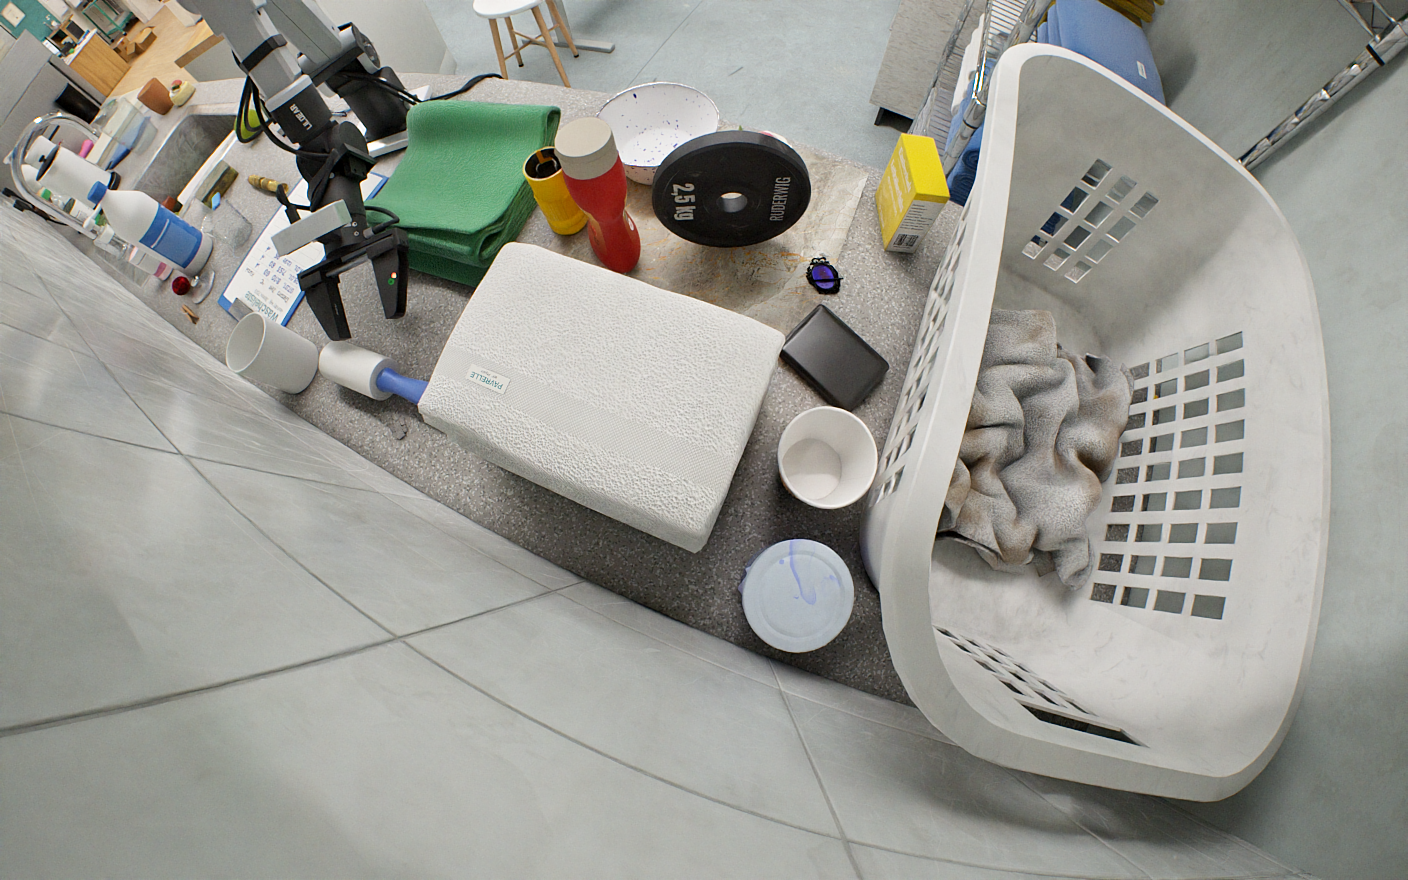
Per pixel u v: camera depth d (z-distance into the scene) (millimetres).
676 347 338
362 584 188
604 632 310
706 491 320
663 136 560
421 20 1418
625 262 482
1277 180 303
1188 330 371
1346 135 193
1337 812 115
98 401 149
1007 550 408
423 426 490
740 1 1842
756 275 517
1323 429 204
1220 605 308
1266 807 172
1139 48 405
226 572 122
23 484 65
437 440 486
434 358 505
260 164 599
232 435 265
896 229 481
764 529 465
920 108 1332
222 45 788
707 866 109
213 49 781
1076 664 355
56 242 479
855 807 175
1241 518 263
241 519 166
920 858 140
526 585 335
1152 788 166
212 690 75
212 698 72
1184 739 211
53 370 130
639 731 185
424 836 77
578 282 350
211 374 406
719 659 365
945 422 207
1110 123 299
